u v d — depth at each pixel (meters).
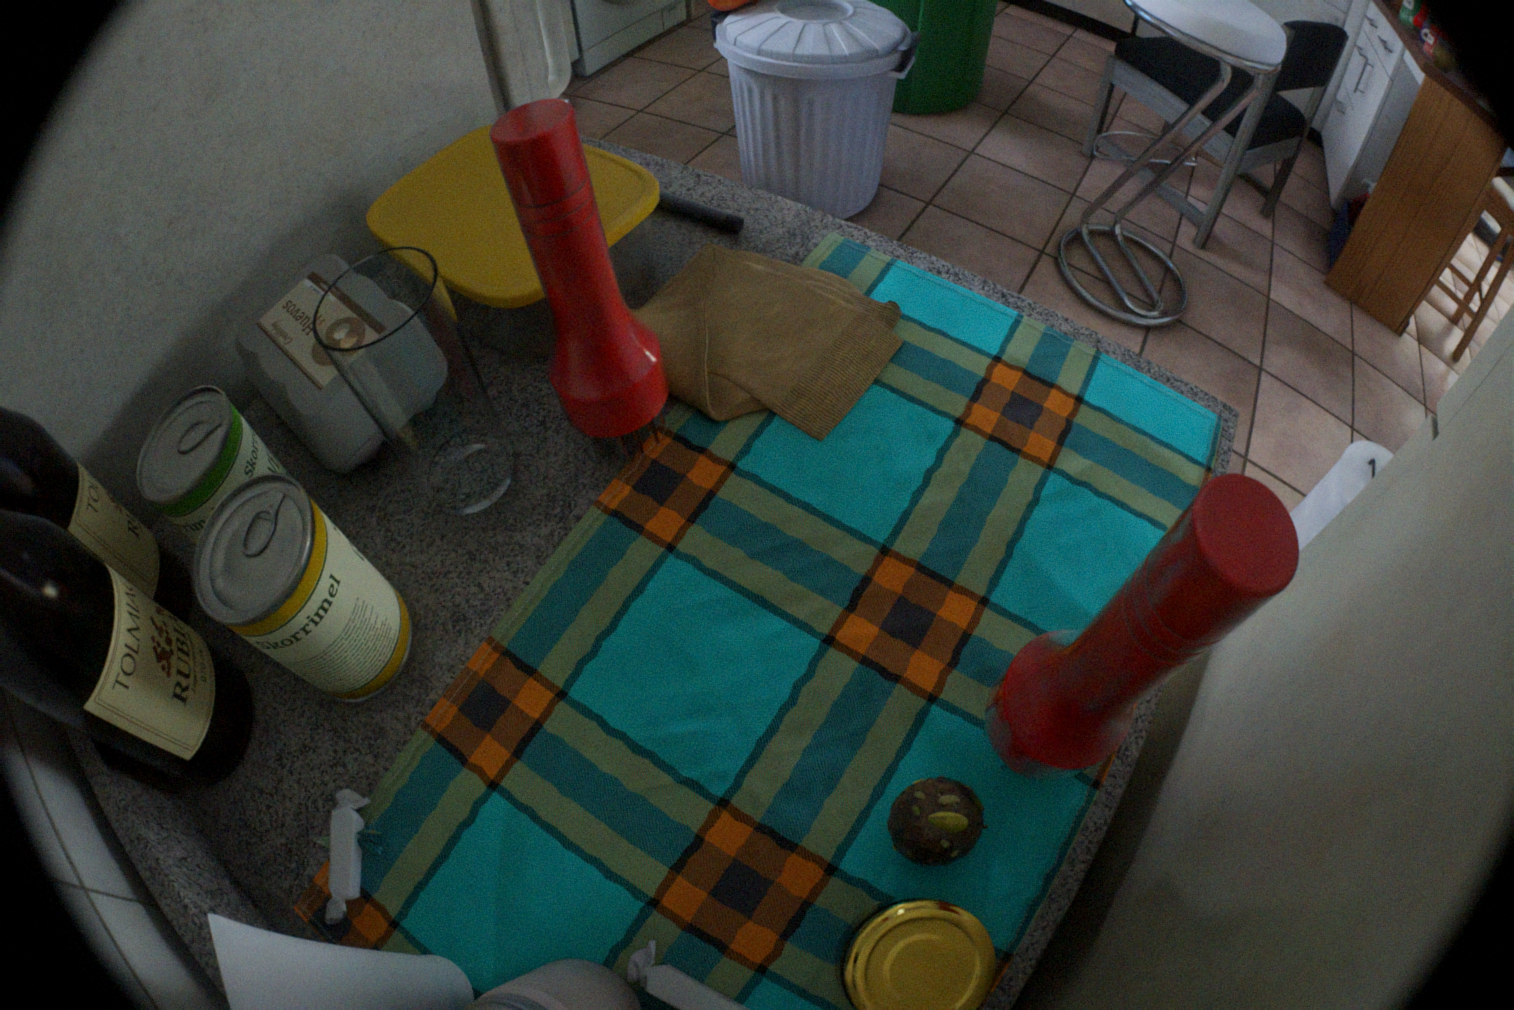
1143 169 1.899
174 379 0.405
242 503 0.275
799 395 0.421
